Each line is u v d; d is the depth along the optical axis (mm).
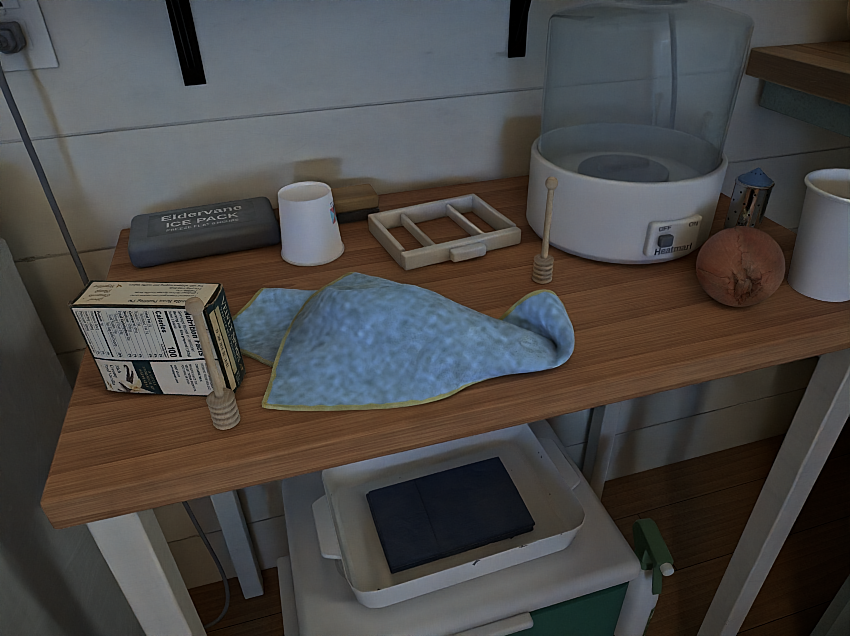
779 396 1369
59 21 625
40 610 575
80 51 645
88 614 684
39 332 693
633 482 1349
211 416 454
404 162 816
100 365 473
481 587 782
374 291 514
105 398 486
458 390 480
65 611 628
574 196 617
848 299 579
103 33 642
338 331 510
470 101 796
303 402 472
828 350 555
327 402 472
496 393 480
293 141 760
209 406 445
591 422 1228
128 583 486
